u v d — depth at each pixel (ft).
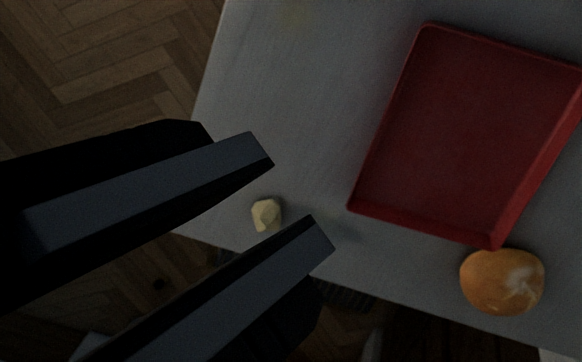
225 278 0.208
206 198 0.234
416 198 2.128
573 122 1.831
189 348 0.181
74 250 0.174
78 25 5.249
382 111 1.973
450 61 1.851
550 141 1.941
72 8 5.173
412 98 1.930
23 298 0.196
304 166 2.119
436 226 2.128
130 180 0.204
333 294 6.560
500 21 1.777
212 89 2.001
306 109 2.001
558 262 2.213
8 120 5.853
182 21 5.122
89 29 5.257
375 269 2.328
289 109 2.008
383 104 1.960
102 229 0.185
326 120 2.014
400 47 1.853
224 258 6.459
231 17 1.863
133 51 5.320
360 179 2.107
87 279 6.875
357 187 2.127
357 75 1.917
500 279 2.068
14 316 7.331
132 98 5.570
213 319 0.194
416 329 5.527
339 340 6.933
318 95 1.969
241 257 0.249
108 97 5.593
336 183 2.141
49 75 5.541
